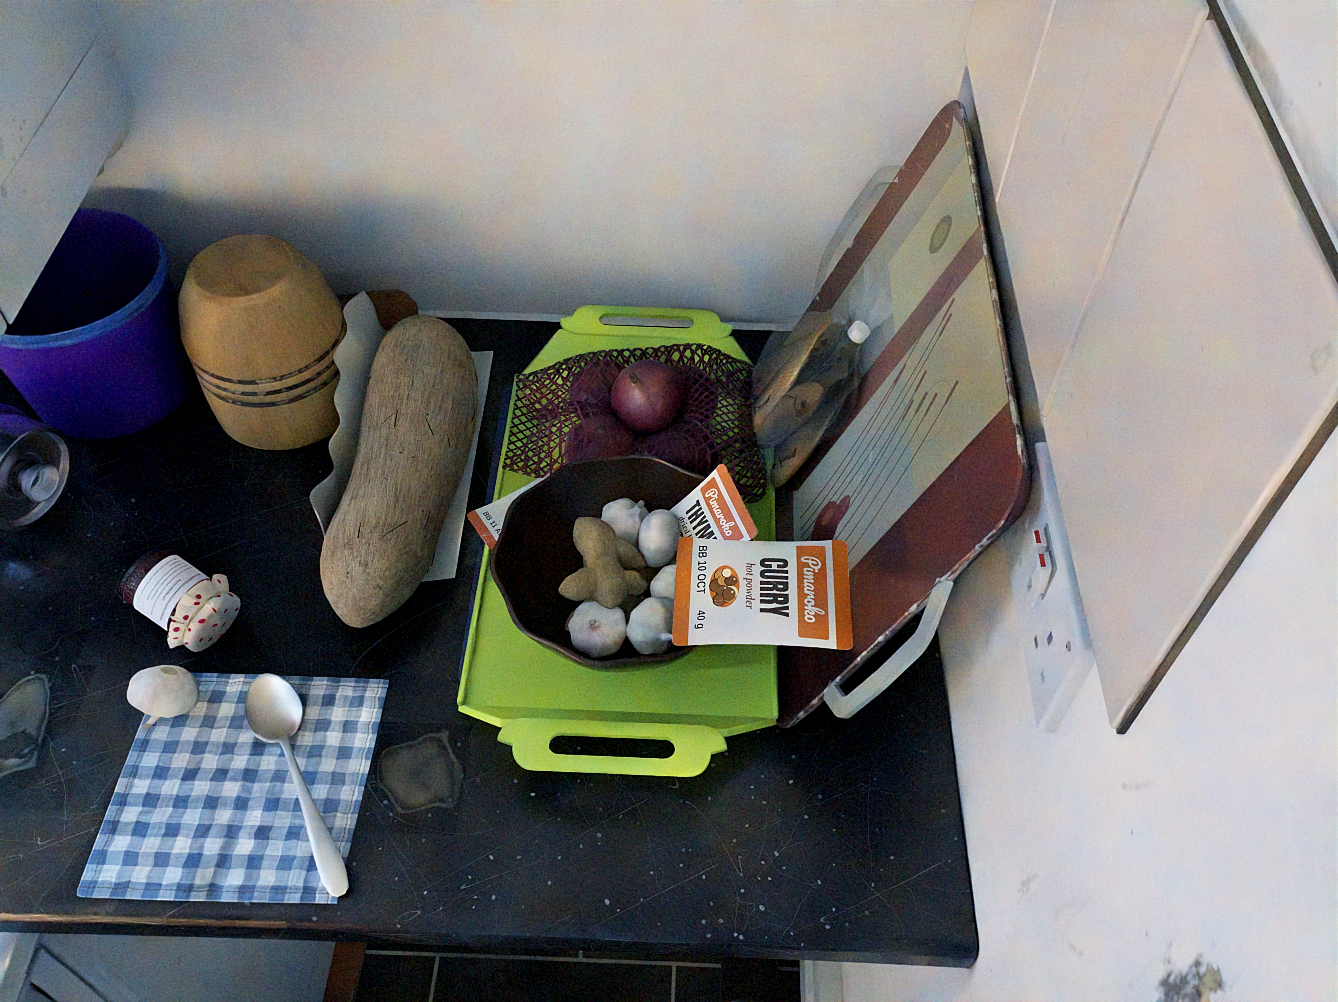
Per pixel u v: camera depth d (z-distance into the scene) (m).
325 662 0.919
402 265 1.128
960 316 0.820
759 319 1.166
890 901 0.810
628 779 0.862
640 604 0.879
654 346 1.096
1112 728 0.568
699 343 1.045
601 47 0.944
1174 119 0.507
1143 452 0.524
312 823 0.823
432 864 0.820
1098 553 0.575
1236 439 0.437
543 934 0.797
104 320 0.958
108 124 0.958
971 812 0.829
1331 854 0.379
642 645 0.874
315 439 1.058
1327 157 0.398
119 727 0.881
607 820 0.842
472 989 1.640
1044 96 0.698
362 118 1.004
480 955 1.669
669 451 0.977
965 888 0.817
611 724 0.837
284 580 0.967
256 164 1.045
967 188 0.868
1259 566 0.431
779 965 1.669
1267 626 0.424
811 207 1.058
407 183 1.054
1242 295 0.438
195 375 1.112
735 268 1.116
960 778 0.864
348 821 0.837
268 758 0.866
